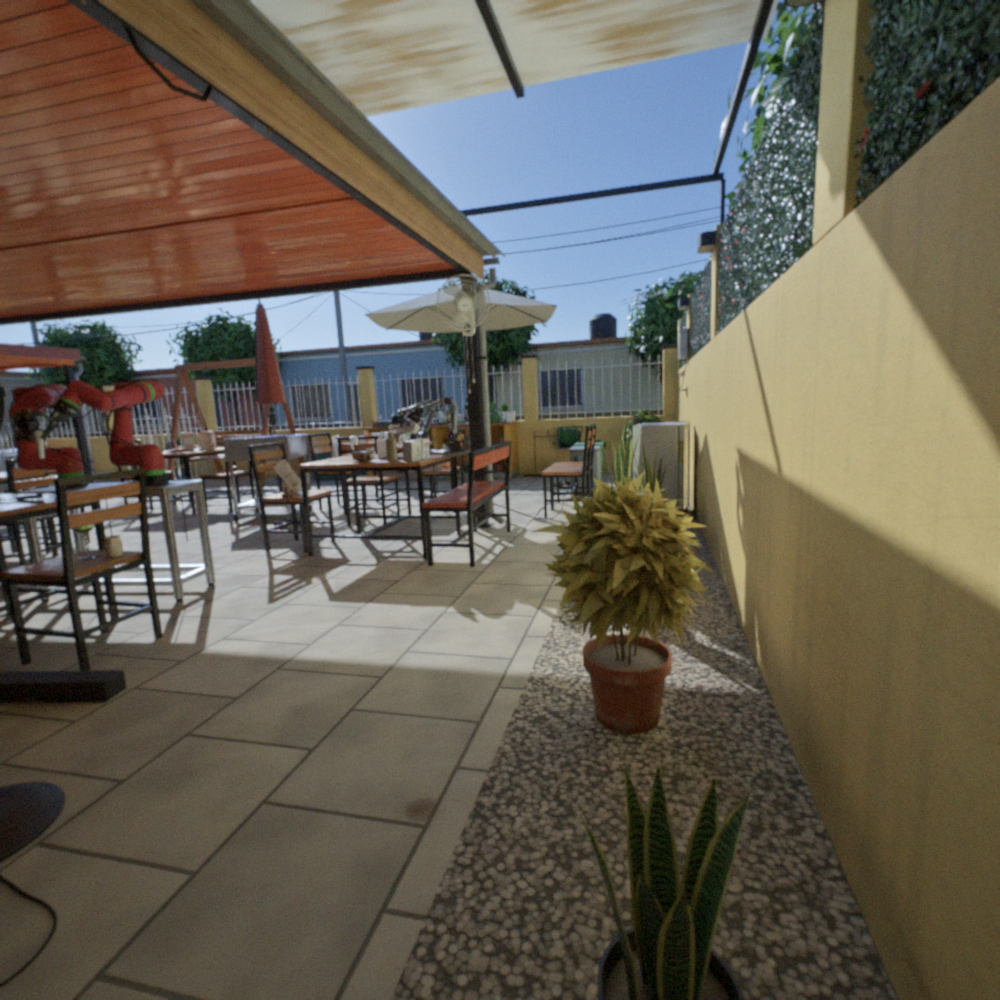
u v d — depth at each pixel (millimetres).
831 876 1281
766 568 2095
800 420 1625
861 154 1243
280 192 3011
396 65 2422
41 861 1439
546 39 2292
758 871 1302
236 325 20132
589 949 1136
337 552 4458
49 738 1999
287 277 4853
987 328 737
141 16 1610
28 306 5593
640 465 5181
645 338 16640
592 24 2218
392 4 2061
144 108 2161
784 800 1523
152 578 2822
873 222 1105
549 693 2134
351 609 3148
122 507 2644
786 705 1805
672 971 792
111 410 3453
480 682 2244
